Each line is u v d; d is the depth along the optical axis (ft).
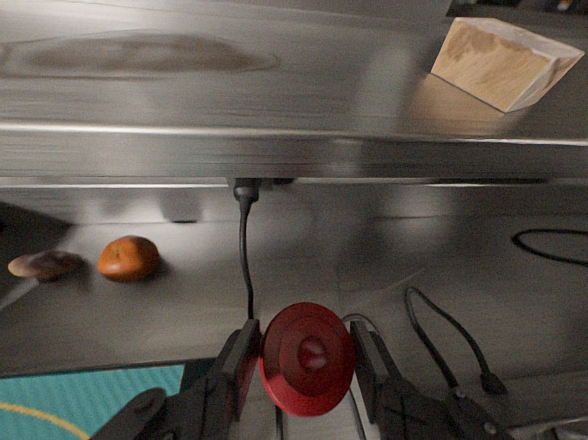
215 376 0.240
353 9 0.609
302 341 0.303
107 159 0.305
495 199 1.131
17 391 0.394
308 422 0.686
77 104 0.286
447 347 0.849
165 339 0.782
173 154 0.307
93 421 0.381
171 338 0.786
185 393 0.235
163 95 0.318
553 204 1.232
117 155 0.300
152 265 0.858
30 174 0.317
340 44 0.533
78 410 0.387
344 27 0.629
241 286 0.917
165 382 0.420
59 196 0.839
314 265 1.004
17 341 0.741
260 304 0.882
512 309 0.964
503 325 0.919
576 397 0.492
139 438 0.183
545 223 1.296
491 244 1.167
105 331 0.780
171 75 0.358
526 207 1.236
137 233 1.020
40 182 0.792
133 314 0.820
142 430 0.186
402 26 0.640
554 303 0.998
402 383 0.227
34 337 0.752
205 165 0.329
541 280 1.064
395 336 0.856
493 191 1.063
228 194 0.914
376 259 1.051
